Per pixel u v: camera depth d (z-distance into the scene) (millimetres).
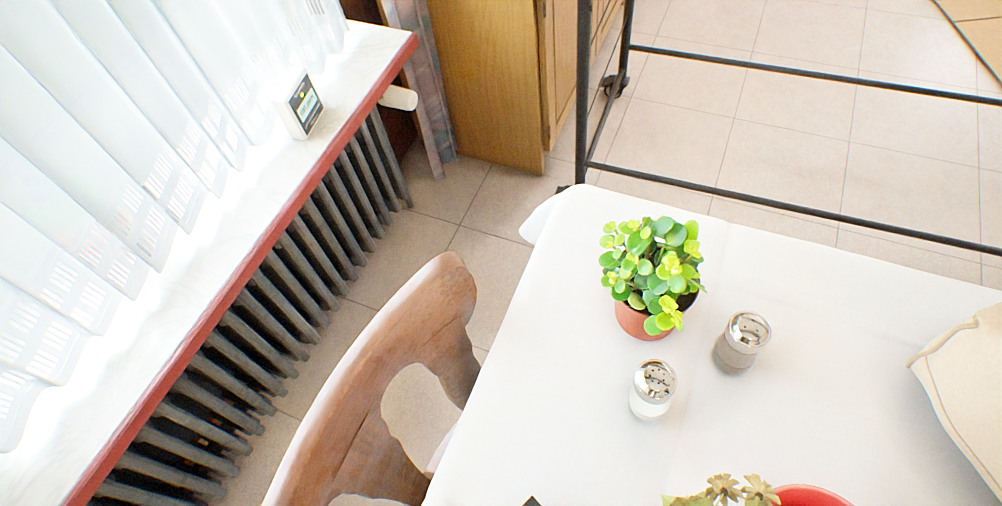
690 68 1935
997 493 465
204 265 947
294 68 1046
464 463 582
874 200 1568
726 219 1586
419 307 633
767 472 547
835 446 553
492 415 606
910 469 535
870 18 1975
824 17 2004
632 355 626
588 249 708
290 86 1019
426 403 1388
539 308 670
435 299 644
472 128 1692
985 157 1606
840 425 563
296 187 1024
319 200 1222
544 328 655
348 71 1187
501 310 1505
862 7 2011
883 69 1836
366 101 1131
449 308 670
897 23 1947
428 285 626
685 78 1911
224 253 957
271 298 1143
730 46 1974
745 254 680
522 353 641
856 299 633
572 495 554
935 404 505
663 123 1810
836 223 1541
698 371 609
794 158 1677
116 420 811
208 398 1046
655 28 2070
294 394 1438
